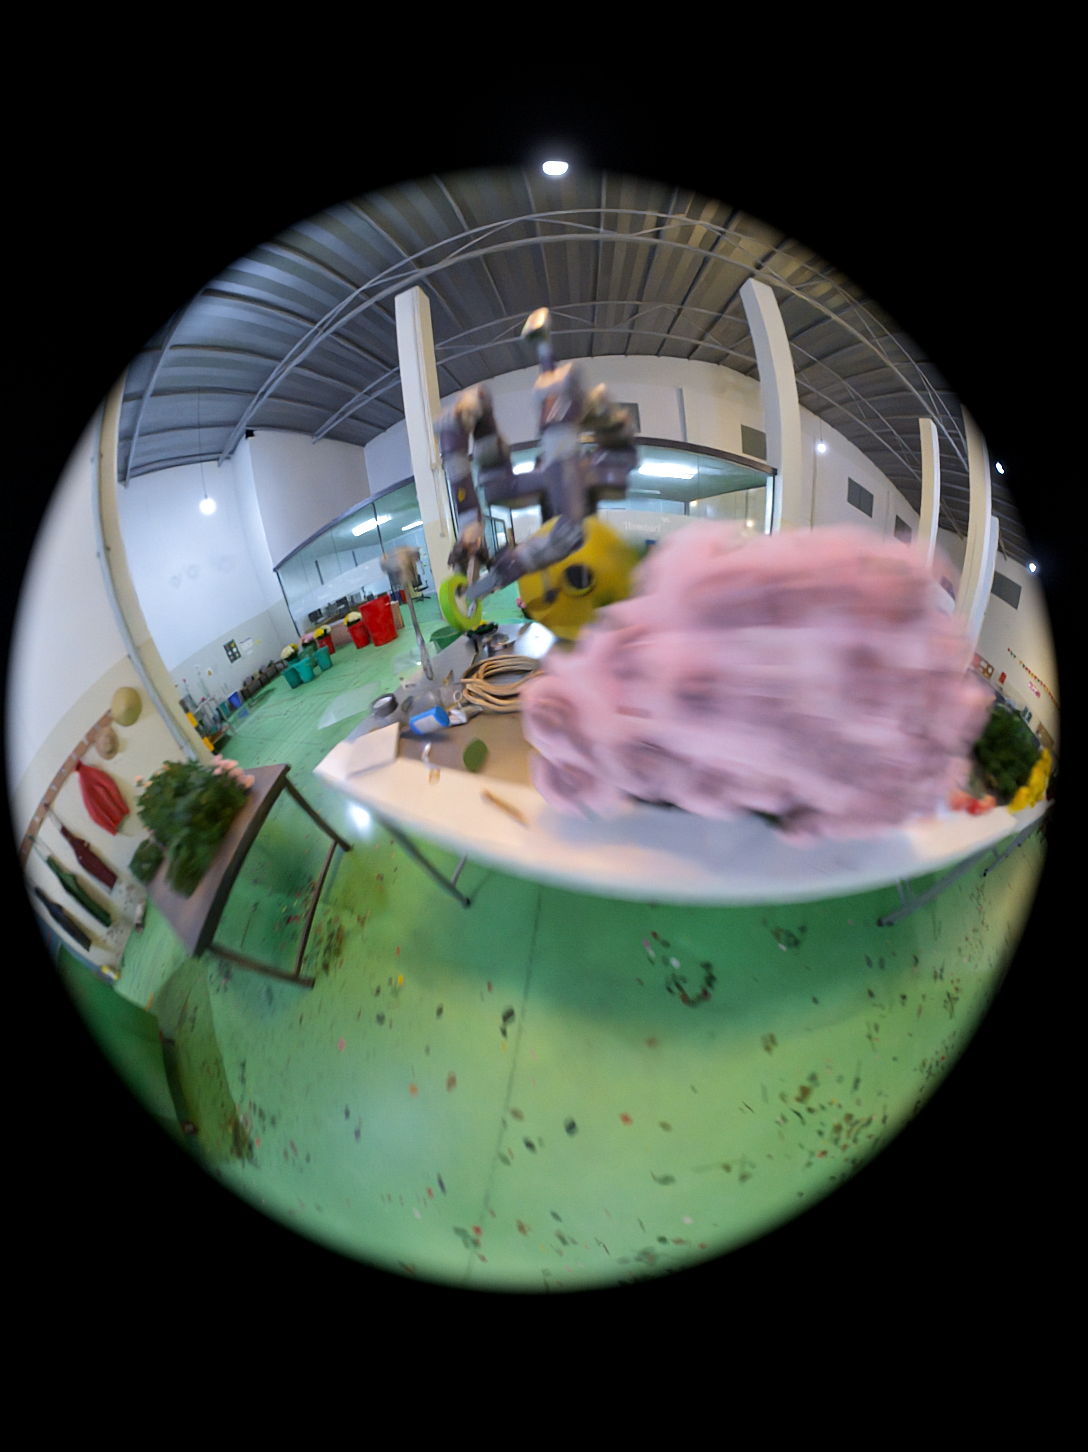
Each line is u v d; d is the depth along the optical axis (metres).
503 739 0.387
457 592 0.517
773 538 0.080
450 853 1.118
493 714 0.441
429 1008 0.575
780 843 0.184
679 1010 0.481
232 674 3.998
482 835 0.264
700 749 0.165
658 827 0.242
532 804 0.290
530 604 0.624
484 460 0.512
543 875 0.260
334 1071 0.271
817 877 0.137
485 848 0.260
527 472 0.482
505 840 0.257
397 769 0.358
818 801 0.136
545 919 0.852
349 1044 0.388
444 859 1.093
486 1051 0.462
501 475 0.537
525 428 5.316
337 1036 0.398
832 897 0.509
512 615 4.221
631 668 0.182
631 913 0.814
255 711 3.298
